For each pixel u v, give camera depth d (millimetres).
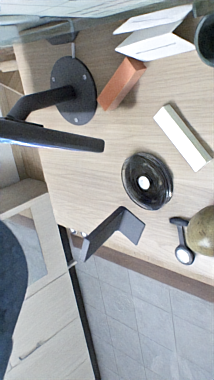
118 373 2717
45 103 589
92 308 2614
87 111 627
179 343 2041
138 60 510
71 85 627
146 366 2391
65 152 730
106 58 558
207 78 454
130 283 2155
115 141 615
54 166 778
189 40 451
